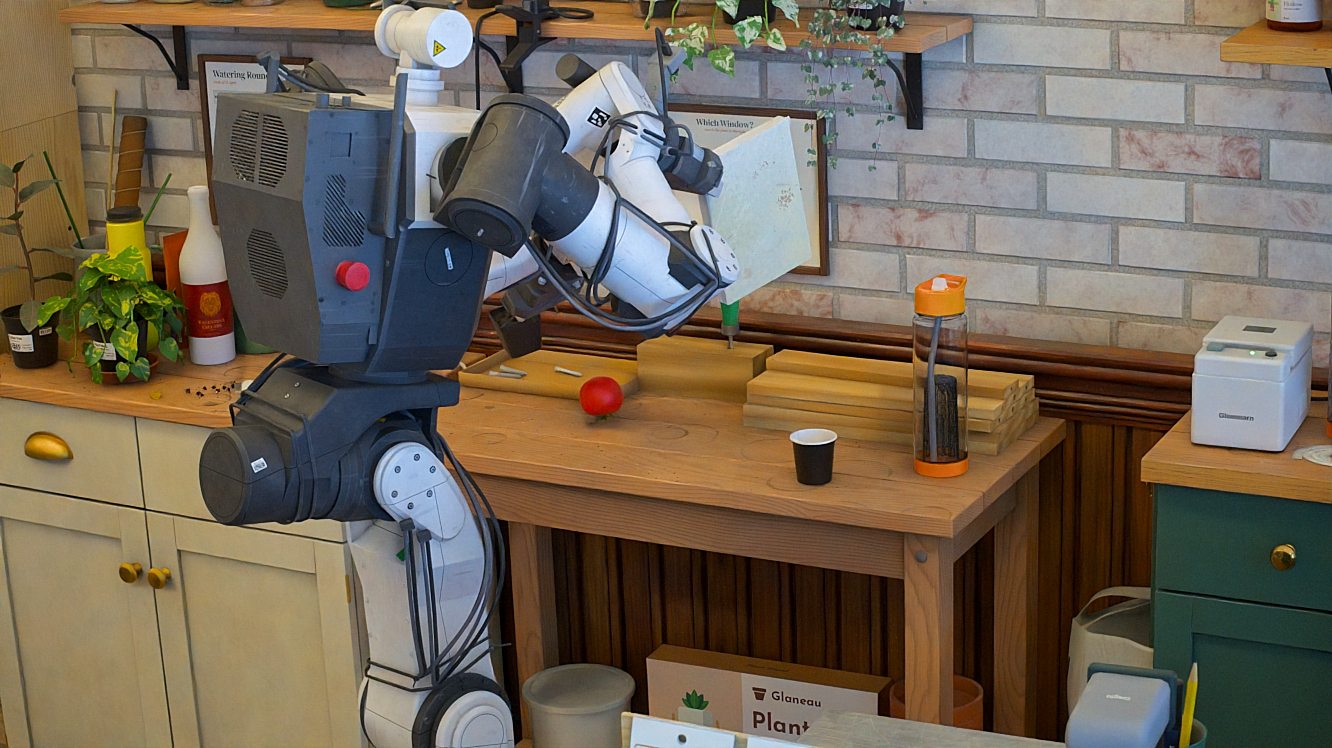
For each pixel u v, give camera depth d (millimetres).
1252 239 3267
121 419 3730
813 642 3756
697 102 3619
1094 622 3435
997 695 3508
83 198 4172
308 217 2642
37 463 3845
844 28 3301
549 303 3382
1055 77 3340
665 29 3380
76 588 3890
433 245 2729
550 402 3604
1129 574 3475
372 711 2992
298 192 2639
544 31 3472
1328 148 3182
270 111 2677
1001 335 3483
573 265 3214
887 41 3227
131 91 4127
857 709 3592
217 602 3747
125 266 3753
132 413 3700
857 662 3728
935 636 3149
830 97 3510
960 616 3622
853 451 3329
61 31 4074
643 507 3325
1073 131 3349
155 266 4161
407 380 2821
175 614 3787
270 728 3766
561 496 3384
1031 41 3343
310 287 2674
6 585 3958
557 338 3821
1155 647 3081
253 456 2715
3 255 4005
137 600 3819
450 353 2812
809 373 3460
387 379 2808
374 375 2806
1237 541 2990
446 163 2686
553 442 3421
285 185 2658
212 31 4009
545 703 3743
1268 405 2978
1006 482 3226
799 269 3595
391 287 2714
